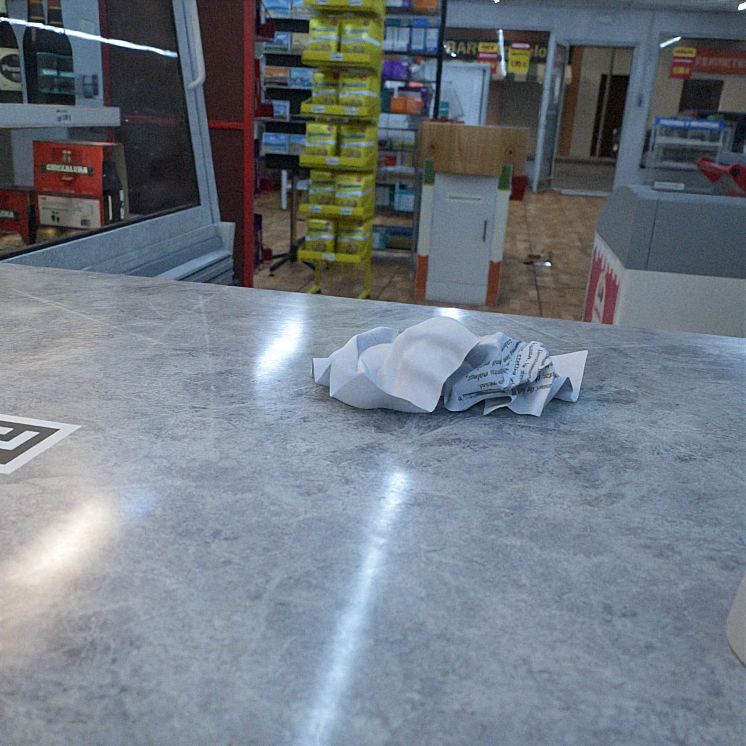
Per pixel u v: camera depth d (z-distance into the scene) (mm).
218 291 750
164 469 382
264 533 331
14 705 230
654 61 11016
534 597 297
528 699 245
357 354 532
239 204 2444
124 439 413
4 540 314
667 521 361
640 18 10873
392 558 318
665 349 644
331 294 4231
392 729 230
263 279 4496
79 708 230
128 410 452
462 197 4020
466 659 261
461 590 299
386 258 5370
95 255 1331
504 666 259
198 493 361
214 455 401
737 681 258
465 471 400
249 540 325
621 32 10970
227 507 350
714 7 10343
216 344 585
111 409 452
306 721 231
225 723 228
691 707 245
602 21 10941
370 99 3654
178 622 271
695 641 277
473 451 424
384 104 4999
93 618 270
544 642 272
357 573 306
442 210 4060
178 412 453
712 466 424
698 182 11430
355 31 3476
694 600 302
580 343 646
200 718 229
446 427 455
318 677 249
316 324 656
